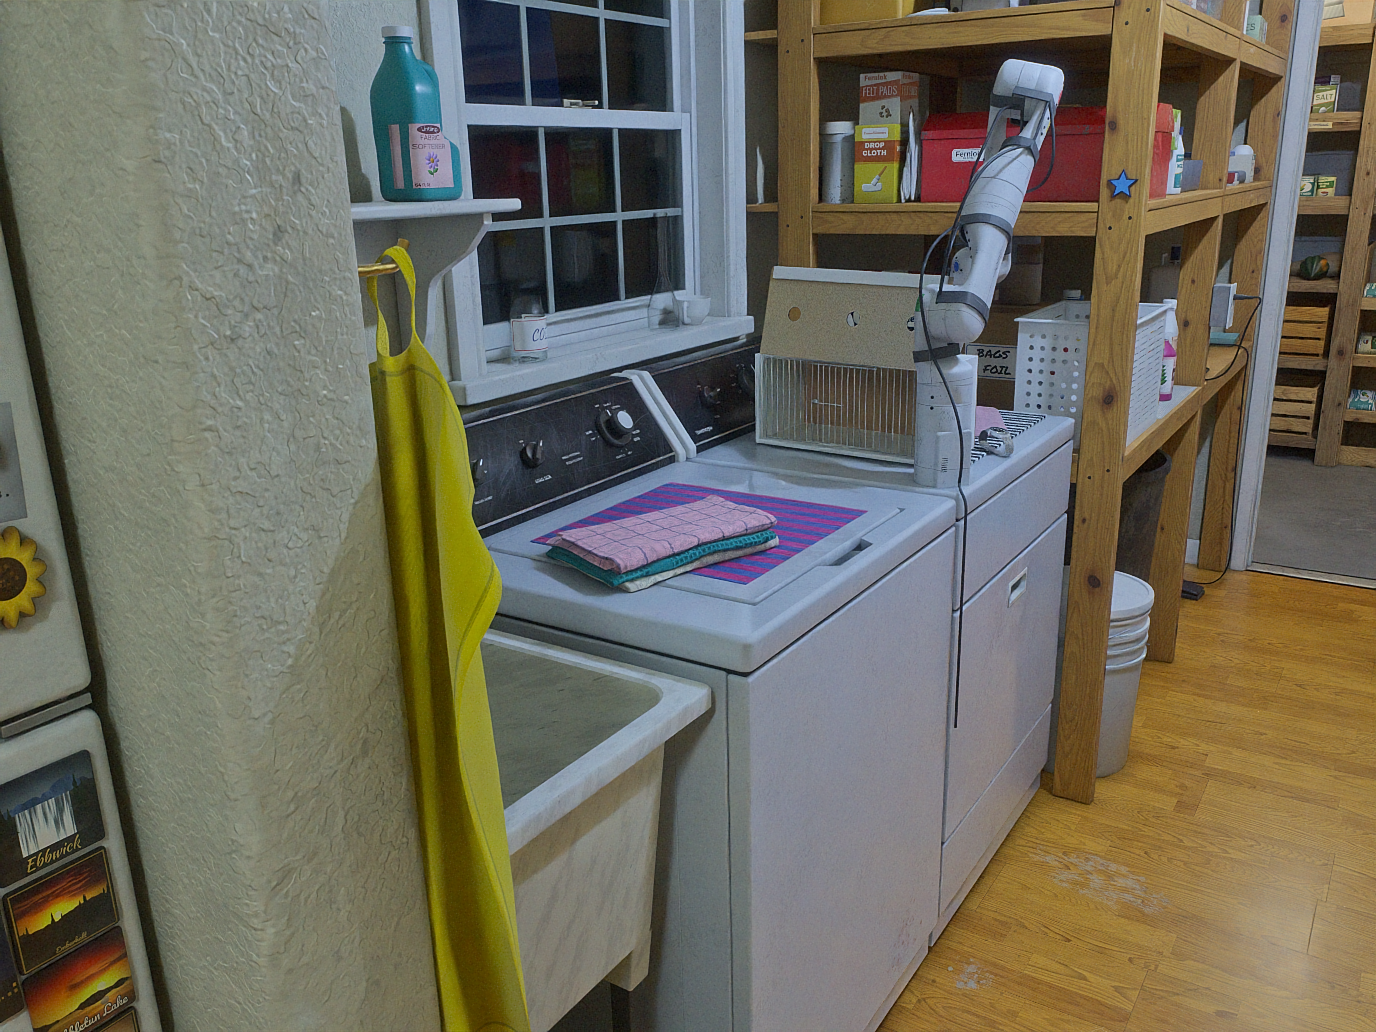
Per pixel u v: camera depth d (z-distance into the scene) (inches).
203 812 28.93
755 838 55.55
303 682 28.99
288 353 27.19
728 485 76.91
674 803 57.13
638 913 53.36
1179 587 130.21
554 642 58.79
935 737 76.39
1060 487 94.31
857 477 78.51
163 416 25.32
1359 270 203.05
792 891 60.19
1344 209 203.11
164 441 25.51
